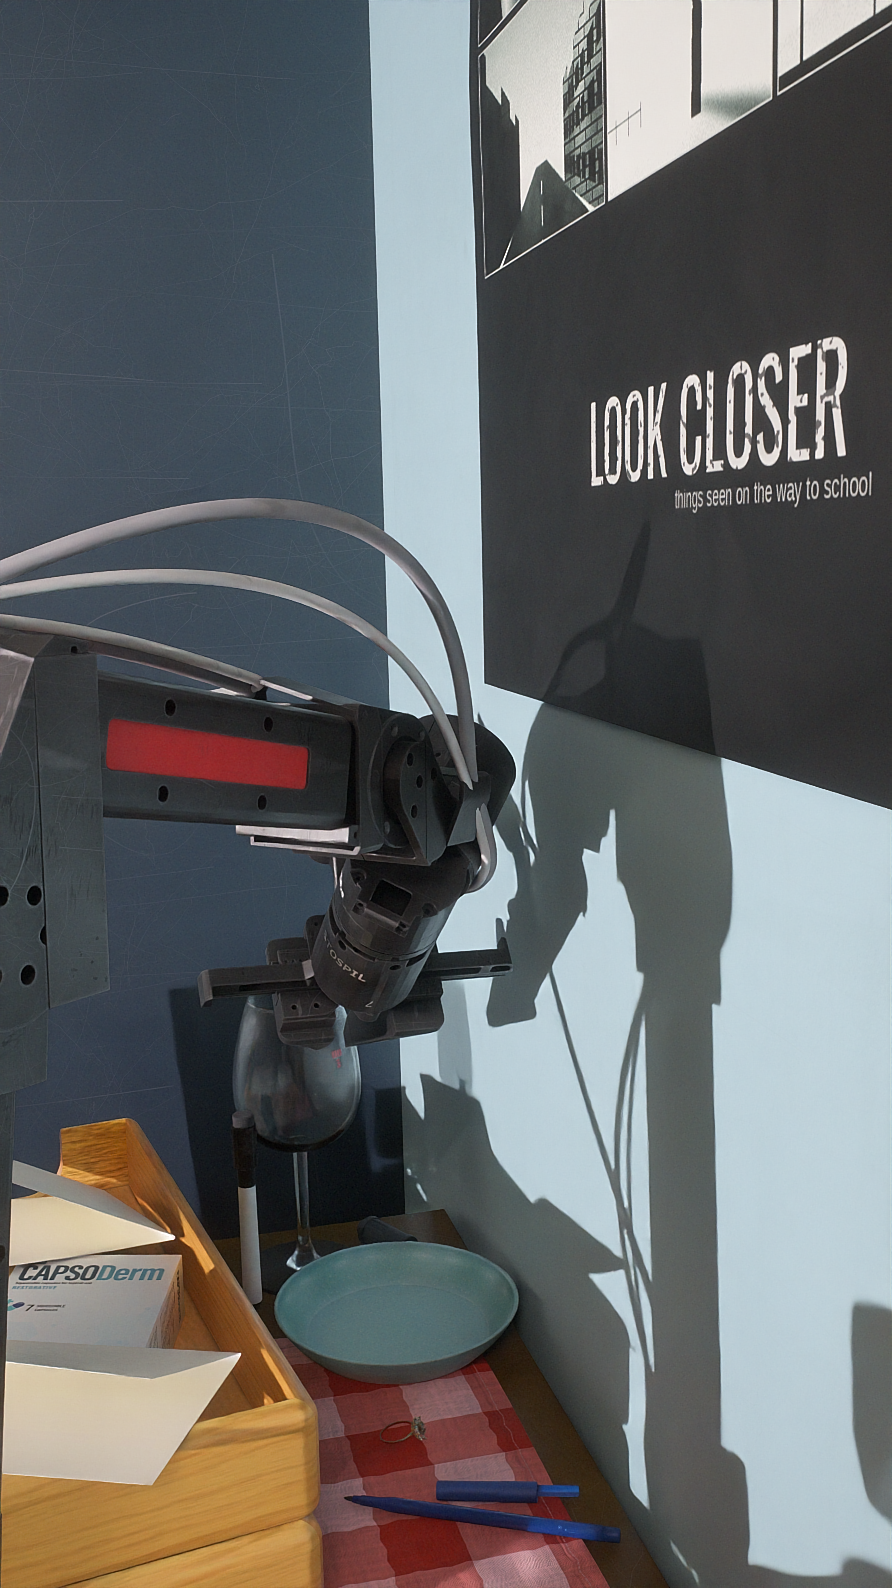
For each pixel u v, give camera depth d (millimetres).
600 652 688
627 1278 716
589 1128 756
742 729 548
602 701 689
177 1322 747
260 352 1087
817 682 491
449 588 955
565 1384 826
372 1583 664
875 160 435
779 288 498
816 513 484
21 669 420
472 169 831
